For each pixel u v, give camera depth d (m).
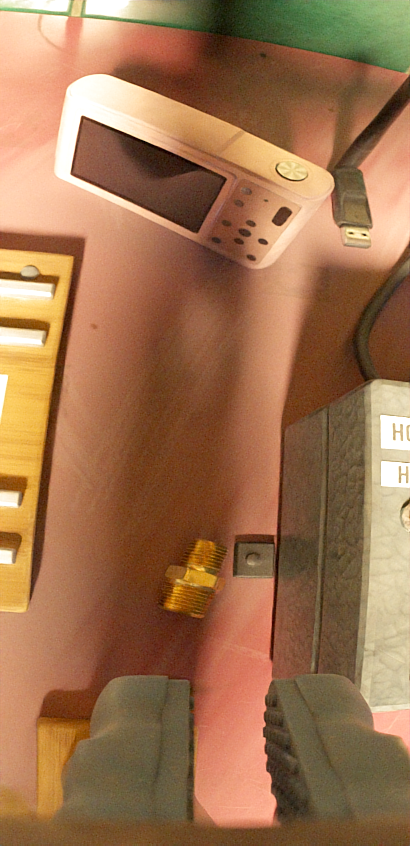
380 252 0.299
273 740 0.090
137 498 0.239
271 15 0.320
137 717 0.085
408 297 0.294
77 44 0.312
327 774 0.065
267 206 0.236
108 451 0.243
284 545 0.233
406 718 0.229
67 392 0.247
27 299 0.238
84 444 0.242
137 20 0.328
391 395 0.189
